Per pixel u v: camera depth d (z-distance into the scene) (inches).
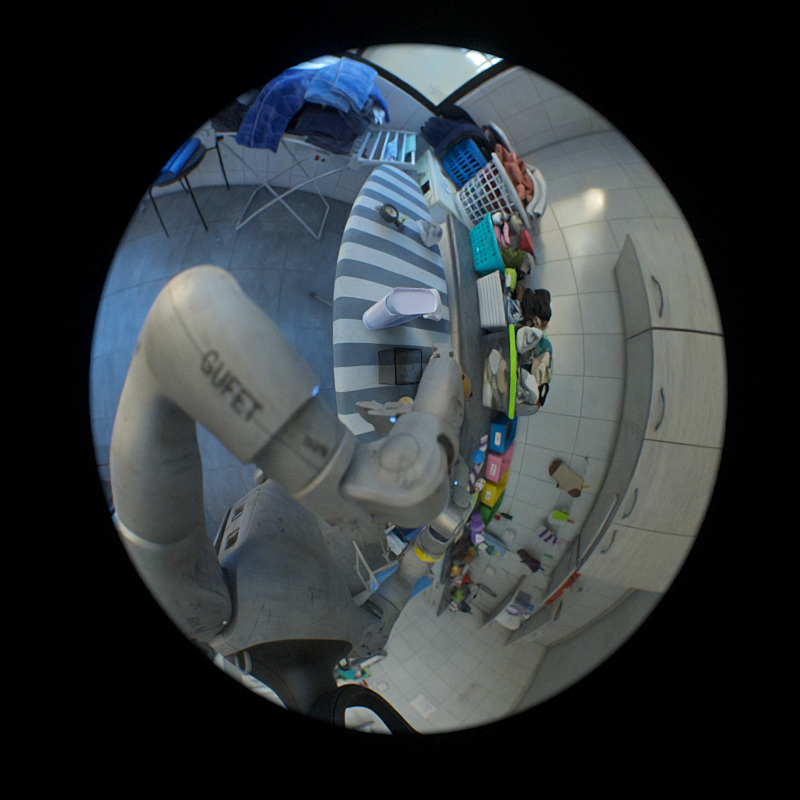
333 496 2.82
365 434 14.86
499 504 35.65
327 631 2.14
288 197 23.62
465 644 20.48
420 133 12.82
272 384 2.16
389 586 7.14
